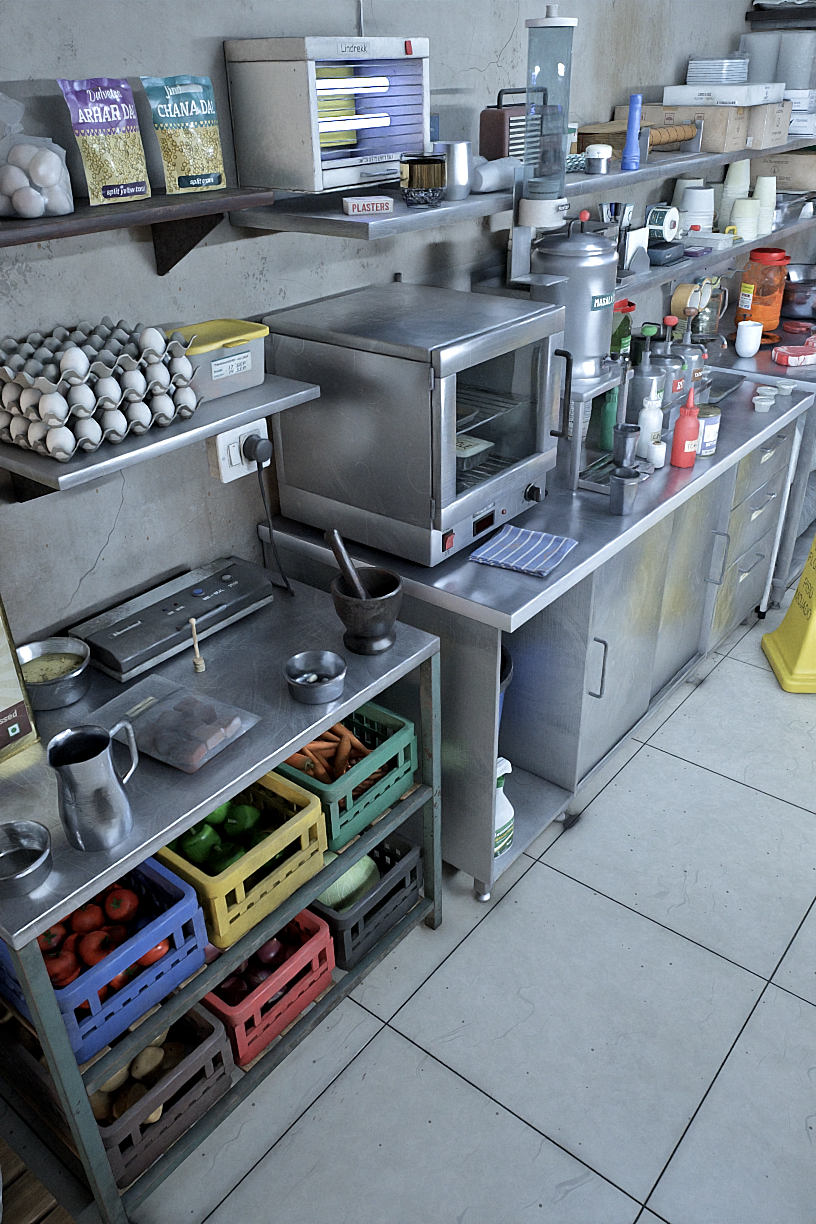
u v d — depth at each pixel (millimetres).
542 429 2067
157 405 1534
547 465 2123
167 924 1494
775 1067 1895
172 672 1741
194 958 1580
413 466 1840
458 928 2217
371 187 2132
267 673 1731
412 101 1906
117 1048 1474
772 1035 1957
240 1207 1684
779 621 3387
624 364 2208
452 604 1885
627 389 2371
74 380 1398
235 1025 1743
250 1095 1867
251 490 2143
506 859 2248
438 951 2160
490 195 1955
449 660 1970
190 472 1987
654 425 2437
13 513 1695
